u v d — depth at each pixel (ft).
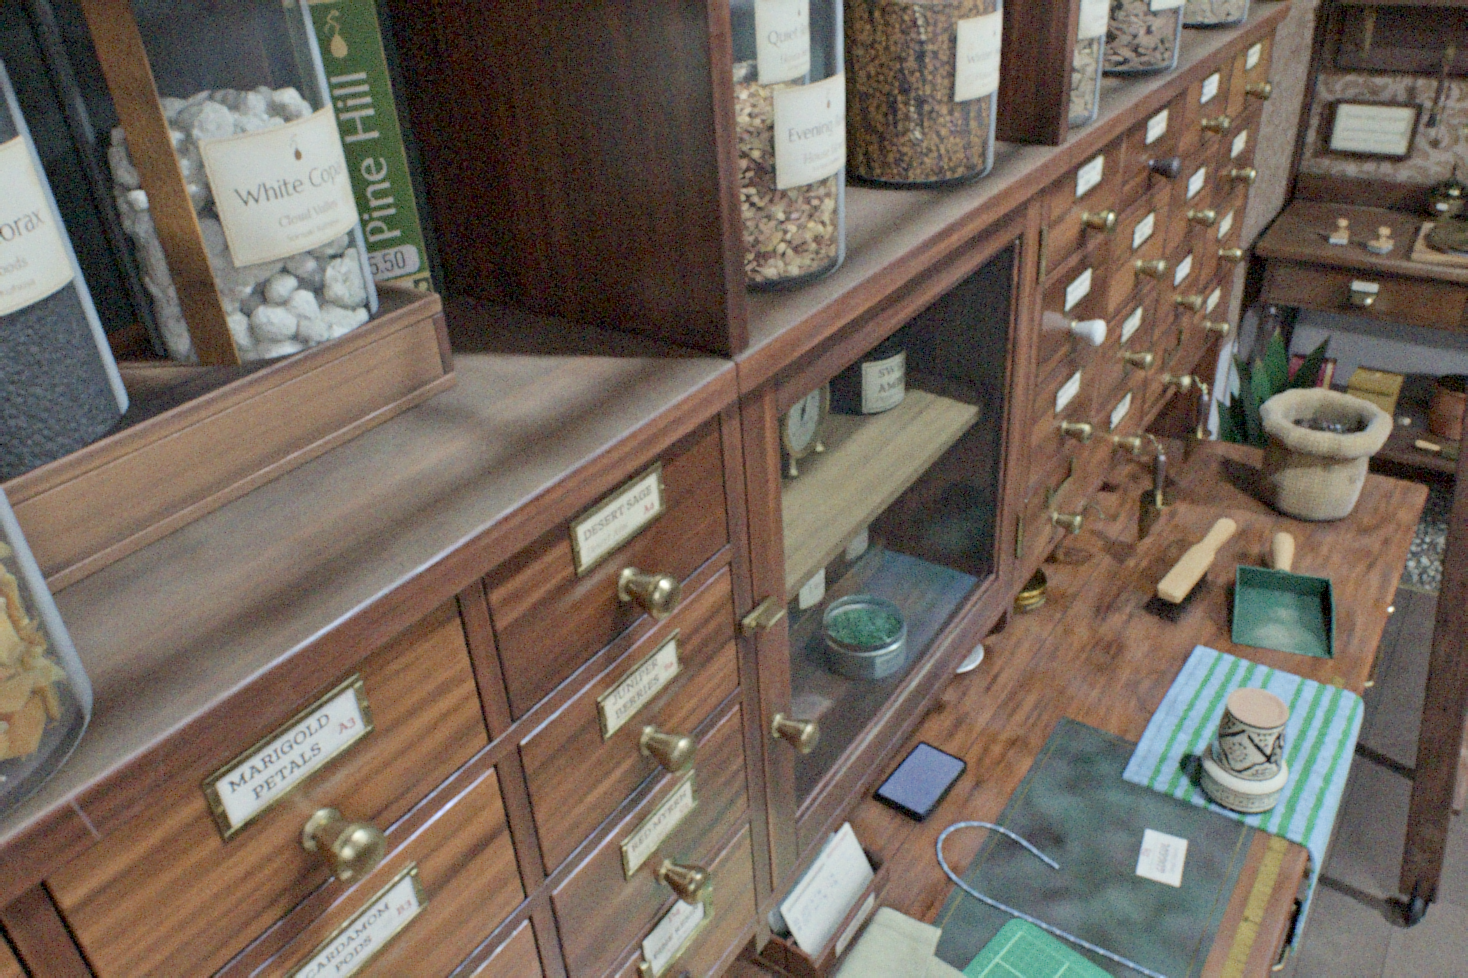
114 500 1.528
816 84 2.108
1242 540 5.275
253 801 1.423
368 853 1.476
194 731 1.274
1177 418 6.063
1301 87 9.858
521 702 1.819
